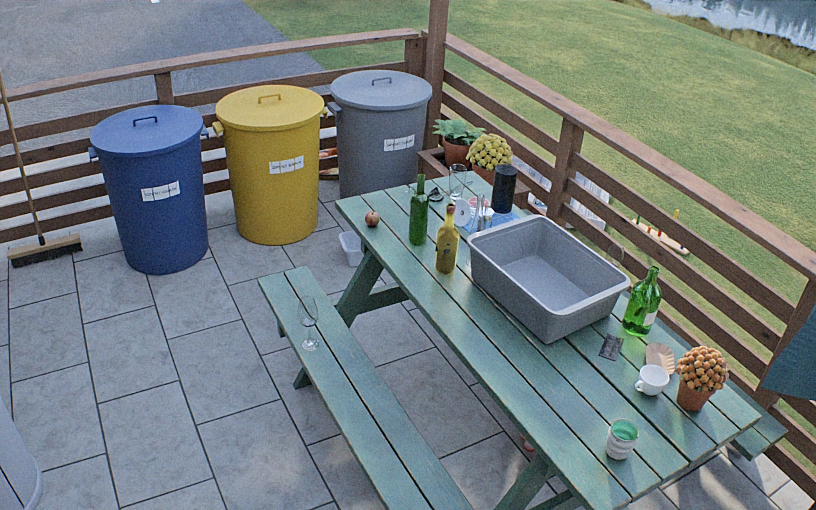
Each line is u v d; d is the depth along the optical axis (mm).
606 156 5227
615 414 1974
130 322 3246
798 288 3881
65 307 3293
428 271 2535
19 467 2198
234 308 3404
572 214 3490
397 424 2291
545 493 2583
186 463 2571
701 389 1884
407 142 3929
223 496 2460
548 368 2130
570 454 1839
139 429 2688
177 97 3698
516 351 2189
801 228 4519
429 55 4165
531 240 2614
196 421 2761
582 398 2026
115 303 3357
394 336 3318
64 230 3887
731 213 2529
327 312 2765
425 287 2444
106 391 2844
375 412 2330
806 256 2303
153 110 3470
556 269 2574
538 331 2222
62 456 2514
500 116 3855
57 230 3882
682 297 2915
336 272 3724
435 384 3061
